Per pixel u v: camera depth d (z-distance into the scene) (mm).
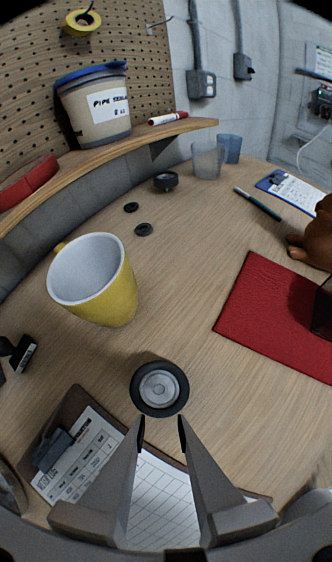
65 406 183
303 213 331
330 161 776
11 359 202
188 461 64
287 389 174
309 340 197
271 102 644
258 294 239
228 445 151
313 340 195
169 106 296
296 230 303
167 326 233
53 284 160
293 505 138
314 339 196
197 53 184
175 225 327
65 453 147
